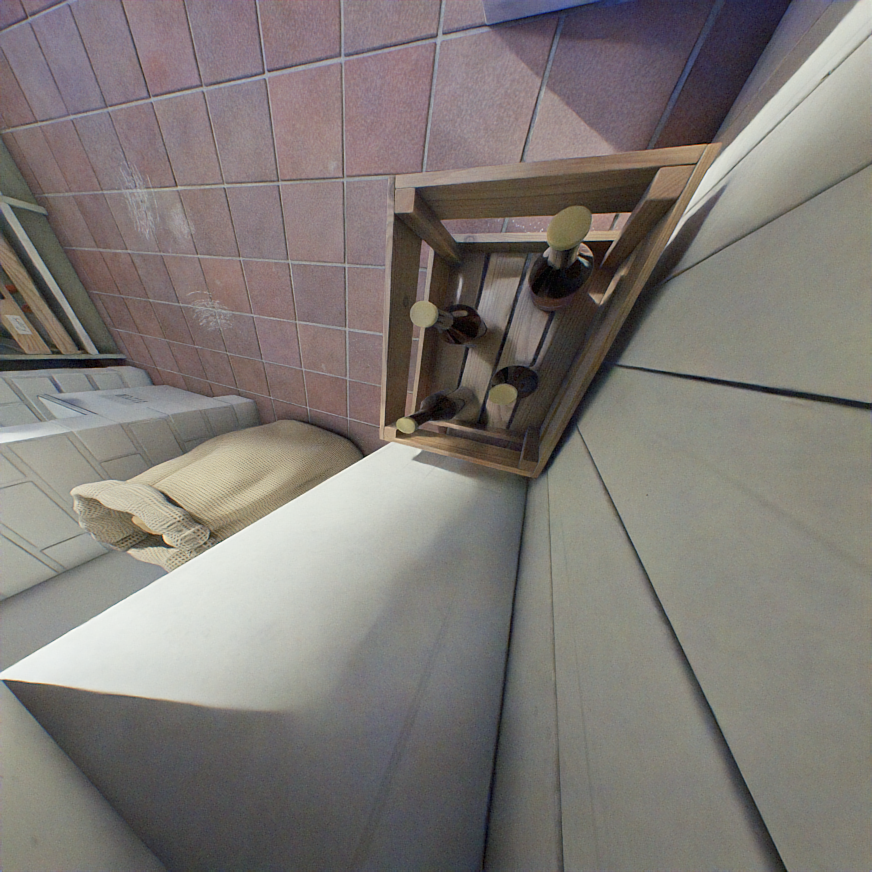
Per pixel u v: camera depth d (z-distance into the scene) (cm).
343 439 70.4
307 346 63.6
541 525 26.5
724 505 8.1
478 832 12.3
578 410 33.0
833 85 12.0
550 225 18.3
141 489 41.4
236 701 15.3
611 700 9.0
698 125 27.7
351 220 45.3
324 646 18.5
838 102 11.1
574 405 29.3
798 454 6.7
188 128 47.6
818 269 8.5
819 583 5.3
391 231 27.2
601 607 11.7
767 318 9.7
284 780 12.9
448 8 29.9
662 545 9.8
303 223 48.7
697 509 9.0
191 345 81.3
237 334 70.6
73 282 84.2
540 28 28.3
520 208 26.2
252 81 40.4
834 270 8.0
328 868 11.0
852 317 6.9
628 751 7.6
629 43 26.8
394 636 19.7
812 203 10.0
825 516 5.7
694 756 6.1
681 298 17.8
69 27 46.4
